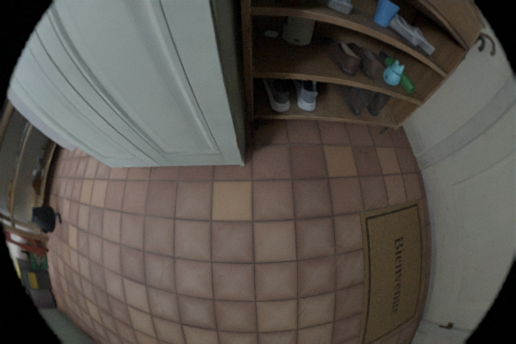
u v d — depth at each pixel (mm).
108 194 576
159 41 149
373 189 630
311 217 585
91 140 331
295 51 457
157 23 119
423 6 110
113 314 329
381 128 761
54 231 410
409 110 515
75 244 435
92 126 277
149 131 351
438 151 517
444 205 468
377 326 370
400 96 430
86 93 171
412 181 648
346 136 725
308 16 240
